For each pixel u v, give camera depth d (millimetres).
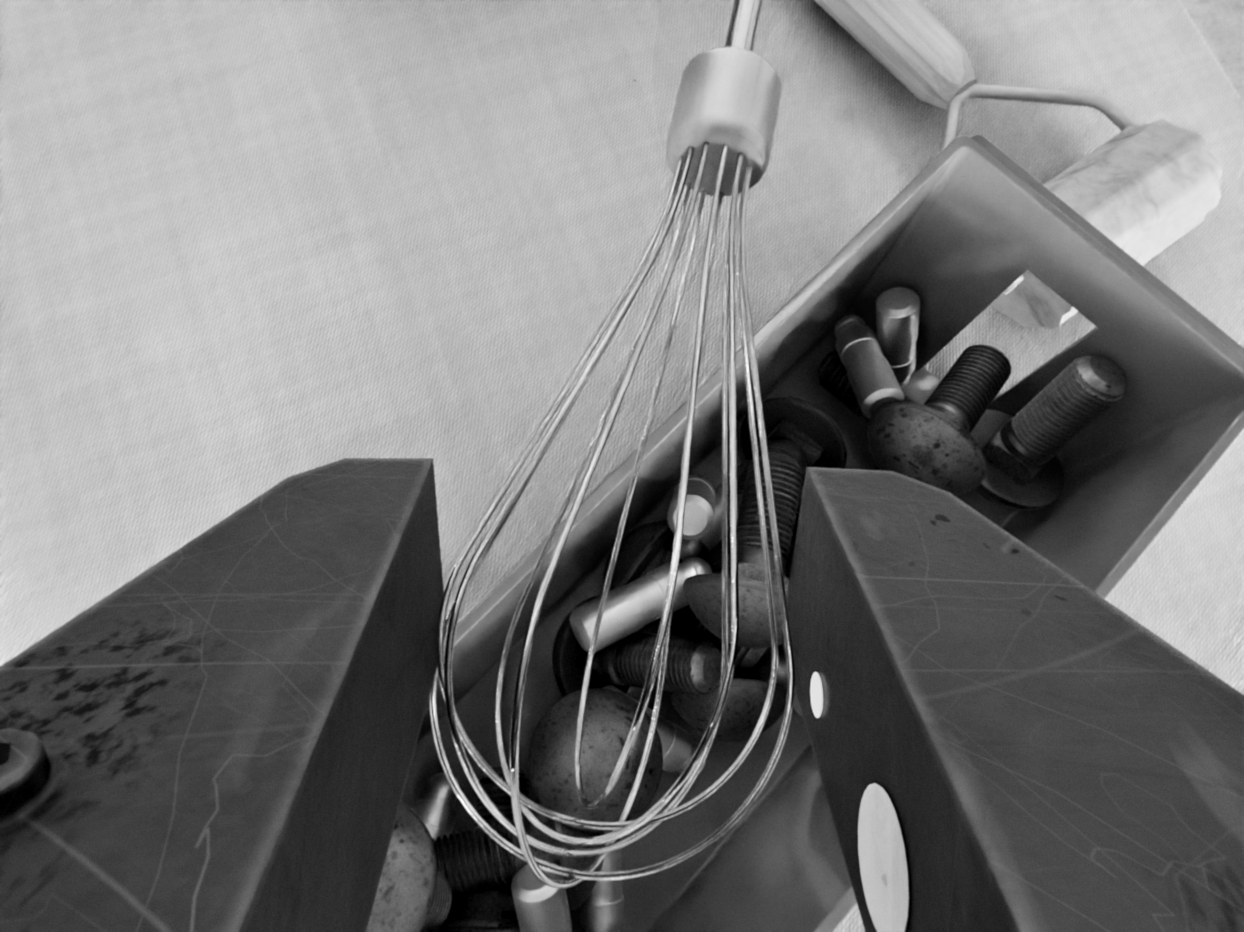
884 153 286
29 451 249
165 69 283
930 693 64
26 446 250
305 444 253
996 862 51
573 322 266
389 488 90
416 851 156
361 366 260
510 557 247
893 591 76
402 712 83
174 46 285
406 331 263
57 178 271
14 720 59
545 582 85
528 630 82
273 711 60
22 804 52
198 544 79
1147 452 198
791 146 285
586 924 210
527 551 248
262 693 62
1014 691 64
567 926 186
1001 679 66
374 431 255
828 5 286
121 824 51
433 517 97
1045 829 53
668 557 216
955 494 211
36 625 237
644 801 191
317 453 253
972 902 53
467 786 227
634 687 235
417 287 267
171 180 273
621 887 215
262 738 58
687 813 227
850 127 288
